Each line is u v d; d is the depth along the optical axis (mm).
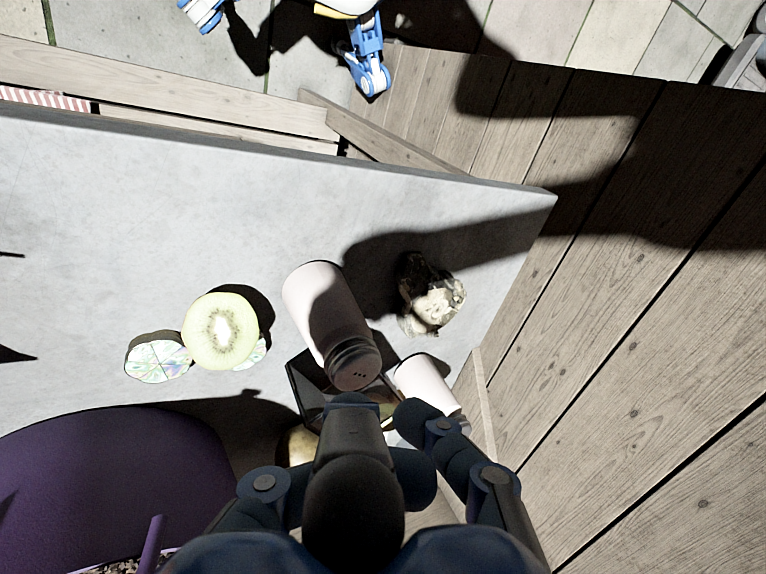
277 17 897
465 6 1084
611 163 437
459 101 664
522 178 550
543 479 536
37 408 265
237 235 258
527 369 554
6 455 245
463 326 463
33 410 265
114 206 214
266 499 107
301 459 365
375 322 381
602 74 442
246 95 737
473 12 1104
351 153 1077
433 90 729
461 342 484
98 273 231
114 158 200
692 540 379
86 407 283
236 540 52
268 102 762
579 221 474
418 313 365
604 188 451
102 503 222
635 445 424
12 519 205
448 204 331
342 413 99
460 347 490
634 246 418
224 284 275
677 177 380
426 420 156
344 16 715
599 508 464
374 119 947
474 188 334
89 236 217
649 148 401
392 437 555
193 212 235
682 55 1627
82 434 262
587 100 459
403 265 339
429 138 746
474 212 353
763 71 1687
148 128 216
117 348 266
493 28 1161
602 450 458
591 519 474
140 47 817
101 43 786
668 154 386
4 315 220
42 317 231
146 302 256
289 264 291
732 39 1718
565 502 506
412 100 794
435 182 310
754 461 336
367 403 113
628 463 432
